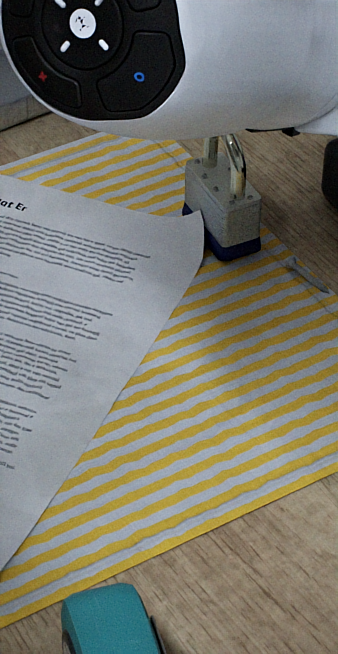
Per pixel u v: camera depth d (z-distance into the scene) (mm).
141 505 798
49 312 904
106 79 561
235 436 834
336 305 912
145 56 554
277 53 591
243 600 756
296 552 778
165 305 909
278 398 855
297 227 965
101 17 555
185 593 759
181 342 887
